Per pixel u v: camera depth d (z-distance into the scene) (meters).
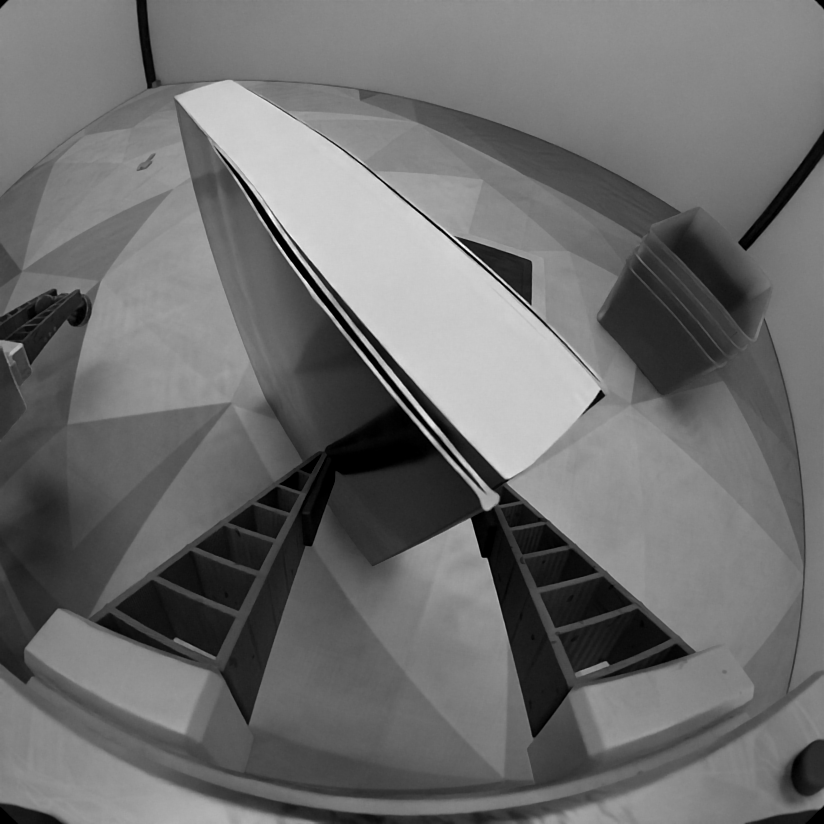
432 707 0.186
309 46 0.488
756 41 0.187
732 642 0.219
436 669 0.198
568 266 0.383
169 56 0.494
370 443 0.057
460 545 0.236
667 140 0.455
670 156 0.478
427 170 0.429
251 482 0.232
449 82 0.517
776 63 0.195
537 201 0.439
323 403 0.070
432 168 0.434
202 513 0.217
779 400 0.375
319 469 0.093
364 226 0.050
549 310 0.344
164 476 0.222
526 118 0.537
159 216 0.332
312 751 0.161
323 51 0.497
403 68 0.510
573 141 0.543
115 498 0.207
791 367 0.385
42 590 0.161
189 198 0.350
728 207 0.493
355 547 0.226
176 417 0.241
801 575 0.257
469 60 0.466
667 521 0.265
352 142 0.443
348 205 0.052
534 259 0.375
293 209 0.050
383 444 0.051
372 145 0.445
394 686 0.190
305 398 0.086
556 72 0.436
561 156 0.540
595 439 0.288
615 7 0.283
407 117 0.512
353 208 0.052
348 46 0.482
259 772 0.146
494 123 0.560
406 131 0.482
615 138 0.502
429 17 0.404
